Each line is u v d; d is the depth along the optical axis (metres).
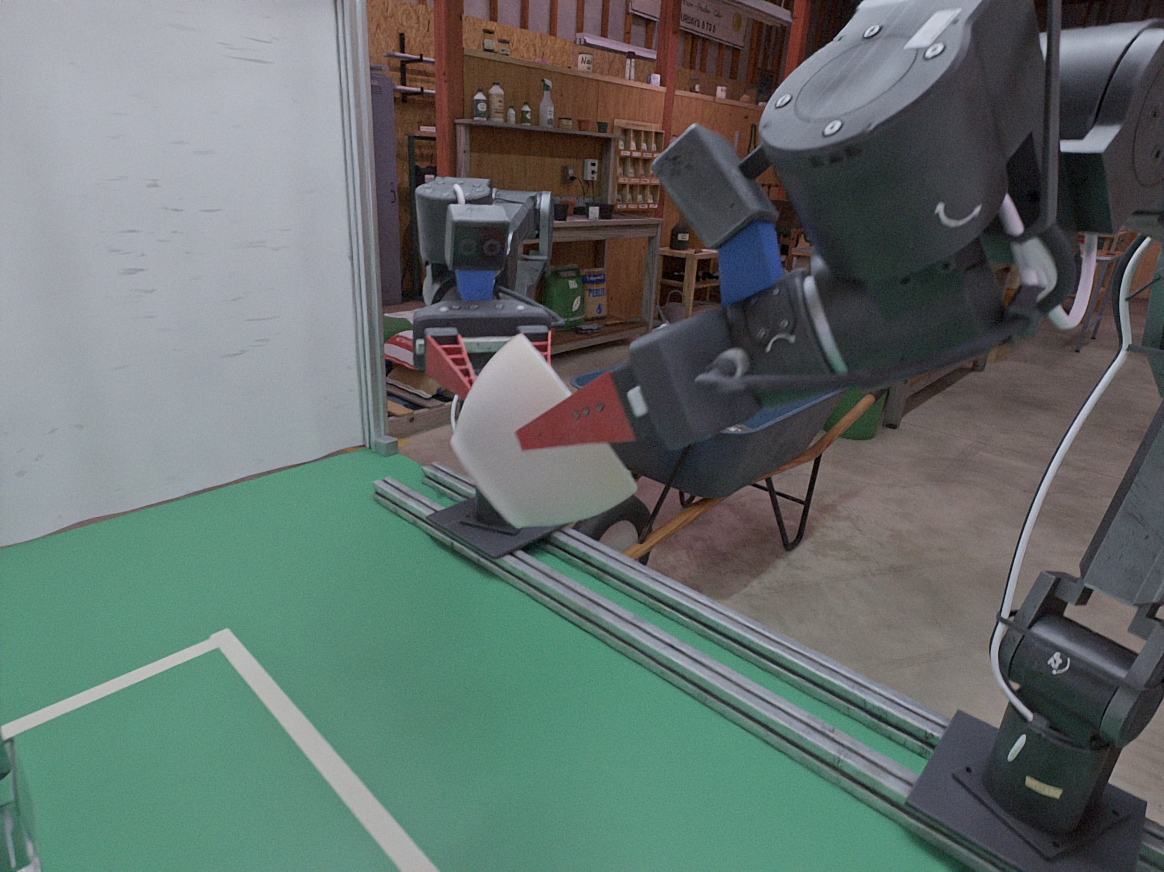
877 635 1.999
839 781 0.579
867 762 0.575
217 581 0.811
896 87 0.184
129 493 0.951
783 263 6.822
